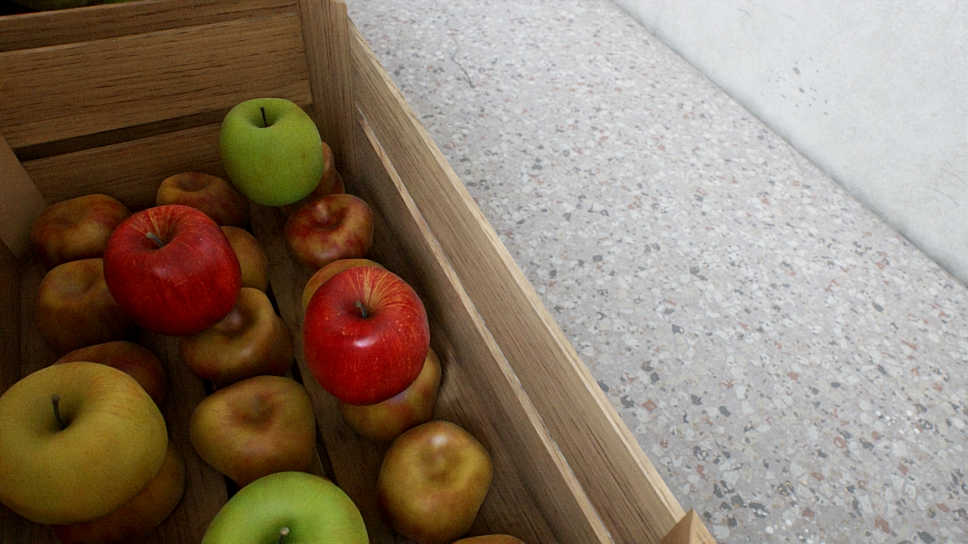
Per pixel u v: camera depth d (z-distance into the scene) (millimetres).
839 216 1350
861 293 1199
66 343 405
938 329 1153
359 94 506
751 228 1298
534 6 1899
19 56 413
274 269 510
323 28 483
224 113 571
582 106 1550
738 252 1246
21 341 444
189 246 346
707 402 1004
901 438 990
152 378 378
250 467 345
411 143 412
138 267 335
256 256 448
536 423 359
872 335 1130
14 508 269
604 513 301
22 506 265
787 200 1371
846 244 1290
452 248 398
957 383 1073
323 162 467
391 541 375
